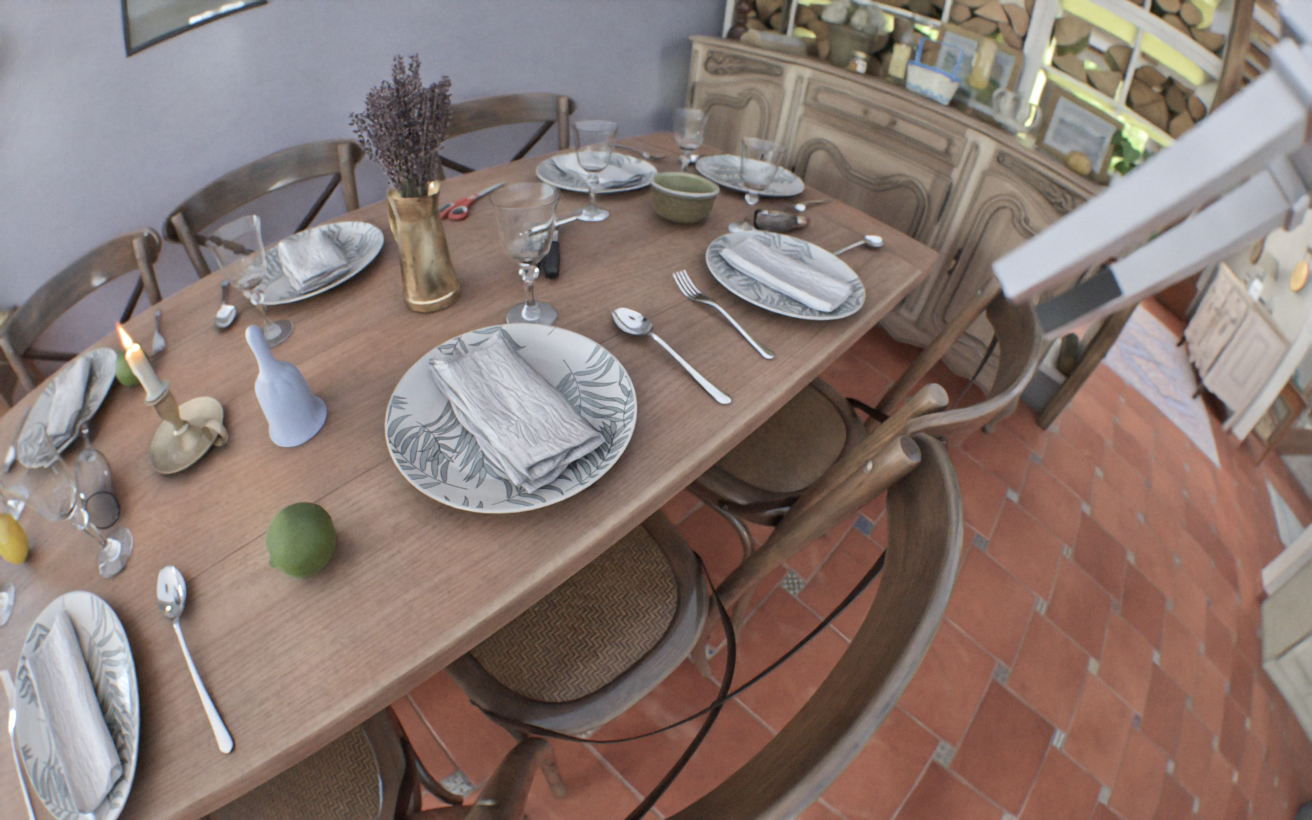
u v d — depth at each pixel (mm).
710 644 1083
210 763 215
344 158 934
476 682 580
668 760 880
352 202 995
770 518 846
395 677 316
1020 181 1170
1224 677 779
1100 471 1582
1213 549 1251
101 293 849
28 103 332
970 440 1645
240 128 987
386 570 378
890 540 410
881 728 929
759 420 582
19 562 224
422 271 594
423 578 379
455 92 1461
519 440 460
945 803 769
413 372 521
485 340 577
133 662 229
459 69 1410
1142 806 573
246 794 374
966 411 434
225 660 283
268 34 867
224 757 224
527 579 393
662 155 1192
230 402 484
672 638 658
